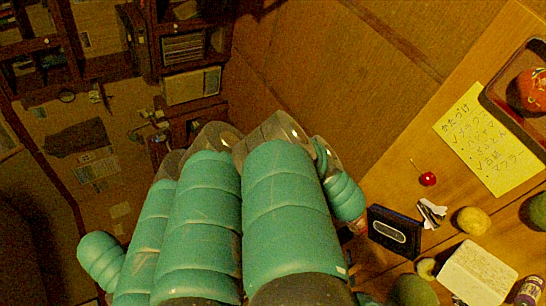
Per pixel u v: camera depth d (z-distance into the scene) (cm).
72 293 279.6
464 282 41.3
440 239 51.2
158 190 7.6
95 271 9.1
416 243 54.1
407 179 53.5
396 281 65.2
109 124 277.6
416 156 50.2
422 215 53.2
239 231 5.5
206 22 207.9
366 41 131.2
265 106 230.2
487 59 35.4
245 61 232.7
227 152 7.0
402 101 126.4
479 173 41.0
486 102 37.1
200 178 6.0
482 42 35.2
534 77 28.5
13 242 244.0
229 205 5.7
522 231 37.9
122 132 295.9
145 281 5.6
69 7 175.2
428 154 48.0
